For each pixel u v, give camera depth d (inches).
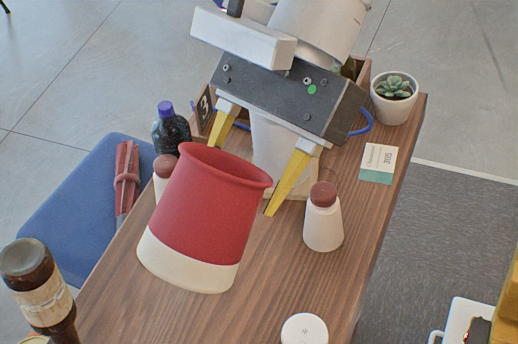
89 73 119.19
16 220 98.75
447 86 110.86
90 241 58.26
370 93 47.42
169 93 114.36
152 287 40.78
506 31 118.87
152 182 46.21
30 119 112.53
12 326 87.40
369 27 122.20
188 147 23.97
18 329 87.05
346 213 43.38
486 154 100.82
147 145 65.45
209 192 22.33
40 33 127.75
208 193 22.34
